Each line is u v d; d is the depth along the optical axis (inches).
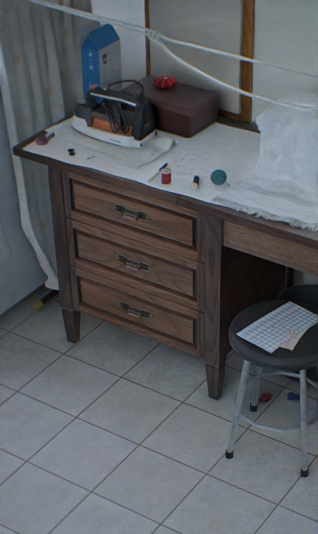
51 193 133.32
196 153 130.55
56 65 137.88
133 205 126.95
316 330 120.38
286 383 140.86
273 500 122.93
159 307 134.13
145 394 138.47
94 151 130.58
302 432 123.07
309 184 122.01
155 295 133.23
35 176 141.82
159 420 134.26
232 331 120.49
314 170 121.87
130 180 124.56
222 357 133.55
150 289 132.98
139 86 137.03
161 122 134.83
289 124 121.73
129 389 139.26
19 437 131.07
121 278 134.76
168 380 140.94
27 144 132.17
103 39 134.99
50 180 132.18
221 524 119.66
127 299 136.26
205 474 126.39
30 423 133.28
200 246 124.62
